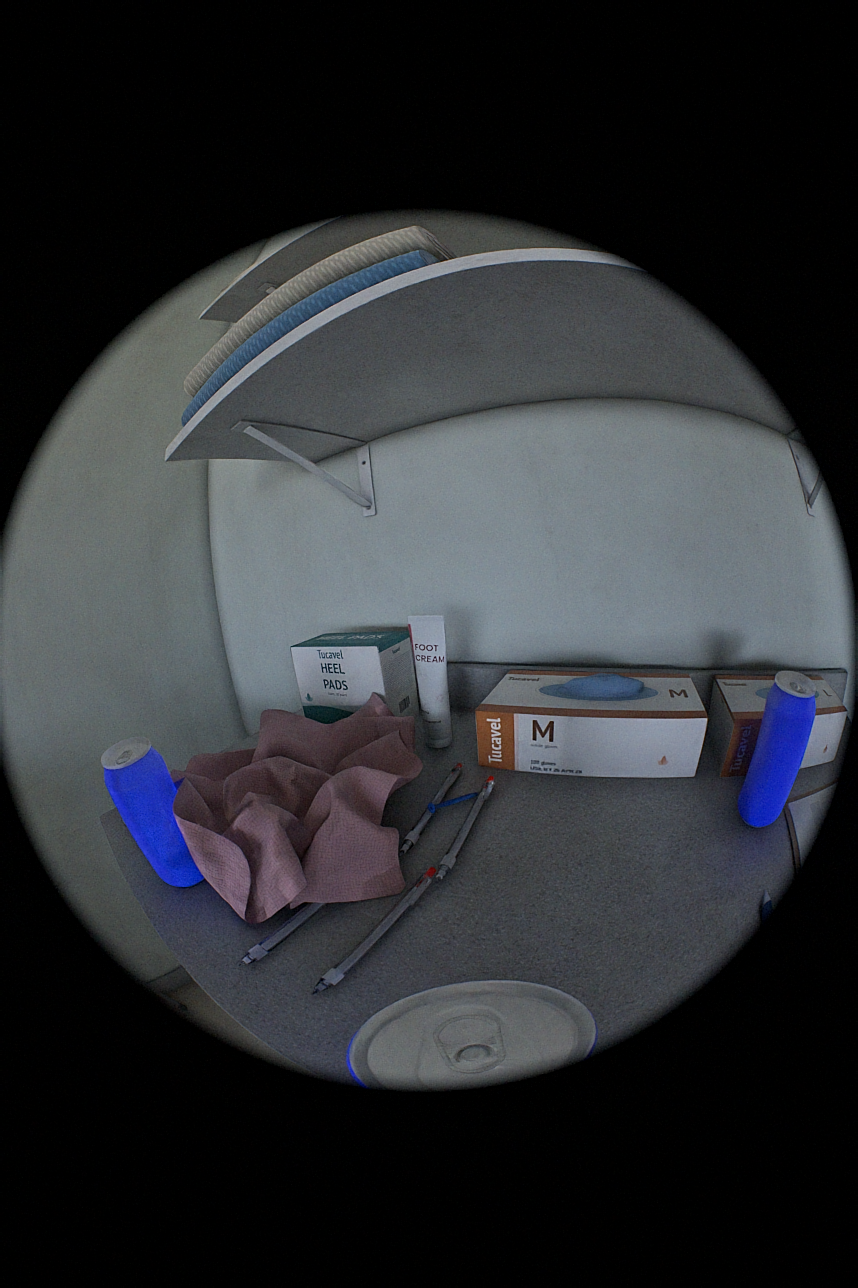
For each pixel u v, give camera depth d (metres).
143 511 0.623
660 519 0.357
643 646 0.413
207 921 0.164
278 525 0.676
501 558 0.483
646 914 0.141
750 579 0.299
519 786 0.329
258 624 0.785
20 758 0.256
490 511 0.471
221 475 0.748
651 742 0.279
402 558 0.558
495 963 0.143
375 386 0.323
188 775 0.272
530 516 0.446
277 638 0.759
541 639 0.484
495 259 0.101
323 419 0.394
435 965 0.148
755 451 0.224
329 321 0.174
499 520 0.469
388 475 0.530
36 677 0.358
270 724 0.346
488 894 0.205
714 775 0.246
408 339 0.225
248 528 0.729
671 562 0.365
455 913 0.192
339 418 0.403
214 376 0.253
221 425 0.312
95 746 0.518
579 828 0.252
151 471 0.614
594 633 0.445
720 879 0.129
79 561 0.470
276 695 0.817
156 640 0.704
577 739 0.316
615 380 0.274
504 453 0.436
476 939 0.166
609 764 0.305
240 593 0.797
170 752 0.725
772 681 0.254
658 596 0.386
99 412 0.368
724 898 0.109
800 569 0.230
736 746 0.225
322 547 0.631
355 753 0.368
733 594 0.322
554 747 0.329
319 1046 0.071
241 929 0.166
